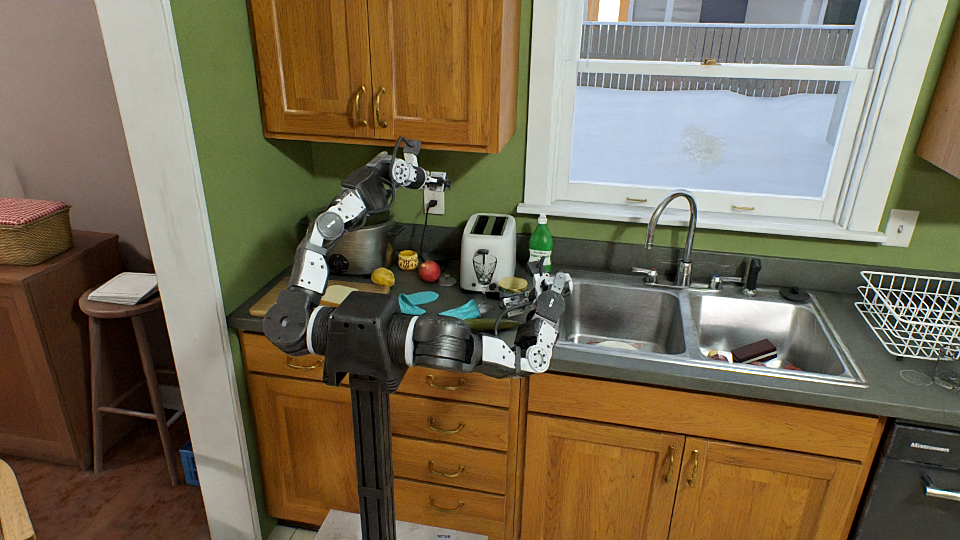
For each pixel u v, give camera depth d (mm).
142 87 1560
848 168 1948
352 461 1993
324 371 1222
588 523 1874
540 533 1932
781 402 1593
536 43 1933
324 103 1831
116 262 2580
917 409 1485
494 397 1766
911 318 1752
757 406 1599
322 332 1203
